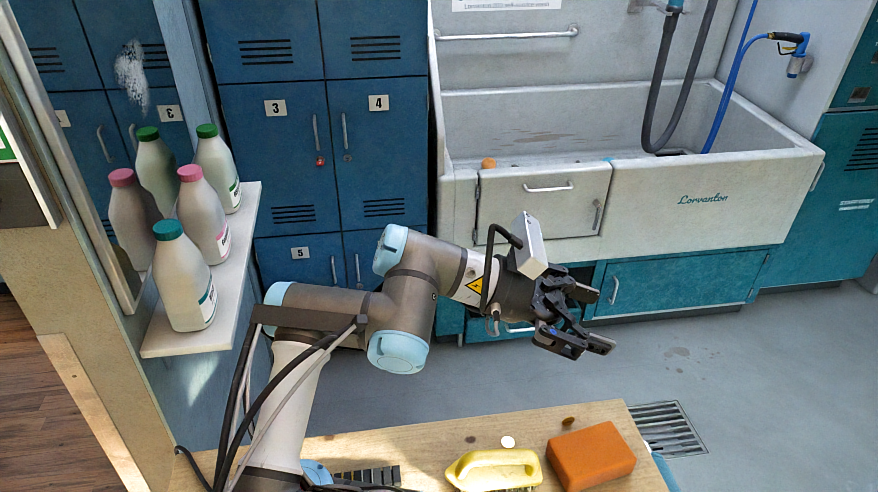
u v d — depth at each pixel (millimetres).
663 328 2508
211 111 1562
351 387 2225
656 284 2331
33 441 2014
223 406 1443
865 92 2038
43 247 790
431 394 2202
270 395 559
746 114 2360
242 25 1509
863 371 2324
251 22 1508
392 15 1553
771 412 2155
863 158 2190
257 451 533
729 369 2323
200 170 1054
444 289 641
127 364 946
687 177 2008
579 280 2396
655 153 2763
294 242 1954
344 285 2105
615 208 2042
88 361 929
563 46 2432
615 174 1954
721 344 2435
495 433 1035
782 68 2222
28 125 687
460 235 2007
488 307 647
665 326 2518
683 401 2191
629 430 1044
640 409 2173
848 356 2389
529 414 1069
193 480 954
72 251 801
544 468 980
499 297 640
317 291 602
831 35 1985
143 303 985
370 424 2089
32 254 794
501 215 1981
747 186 2077
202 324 980
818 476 1944
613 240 2134
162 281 909
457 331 2318
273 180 1799
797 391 2237
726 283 2394
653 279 2310
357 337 581
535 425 1050
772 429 2094
